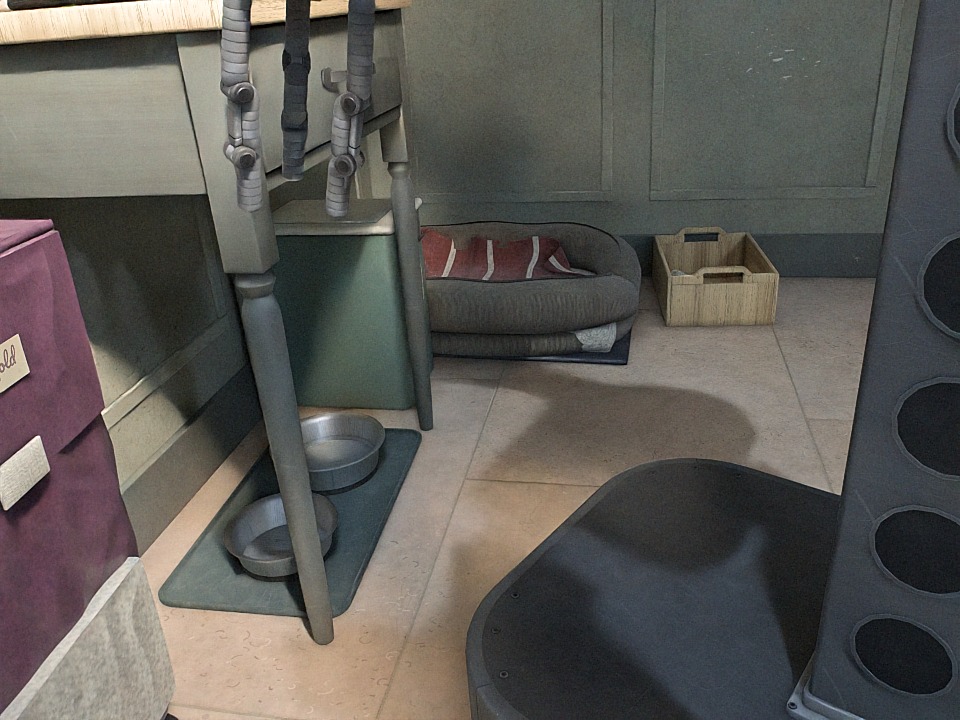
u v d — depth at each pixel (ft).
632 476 2.916
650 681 2.059
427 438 4.918
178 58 2.405
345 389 5.269
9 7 2.471
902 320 1.457
